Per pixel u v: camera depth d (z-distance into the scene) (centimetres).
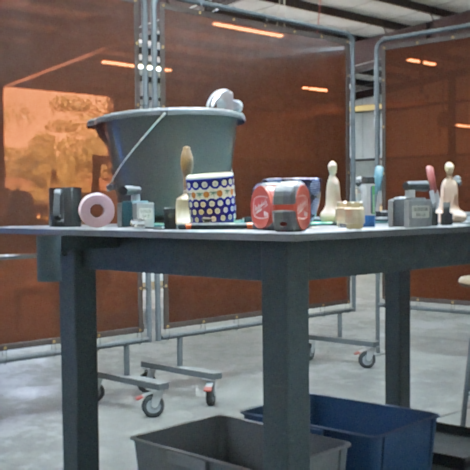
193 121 196.3
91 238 184.3
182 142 196.3
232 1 1708.8
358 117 3230.1
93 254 195.7
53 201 191.8
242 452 221.7
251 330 650.1
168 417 385.6
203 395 429.6
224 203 171.5
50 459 323.0
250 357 535.2
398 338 285.2
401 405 286.2
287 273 154.0
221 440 226.1
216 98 226.6
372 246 175.2
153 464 201.9
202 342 595.5
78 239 182.0
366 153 3212.1
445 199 193.7
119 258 189.4
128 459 322.2
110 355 547.1
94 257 195.5
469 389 332.5
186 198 184.5
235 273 165.8
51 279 176.3
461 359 521.0
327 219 193.2
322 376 474.1
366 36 2464.4
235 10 442.9
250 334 630.1
